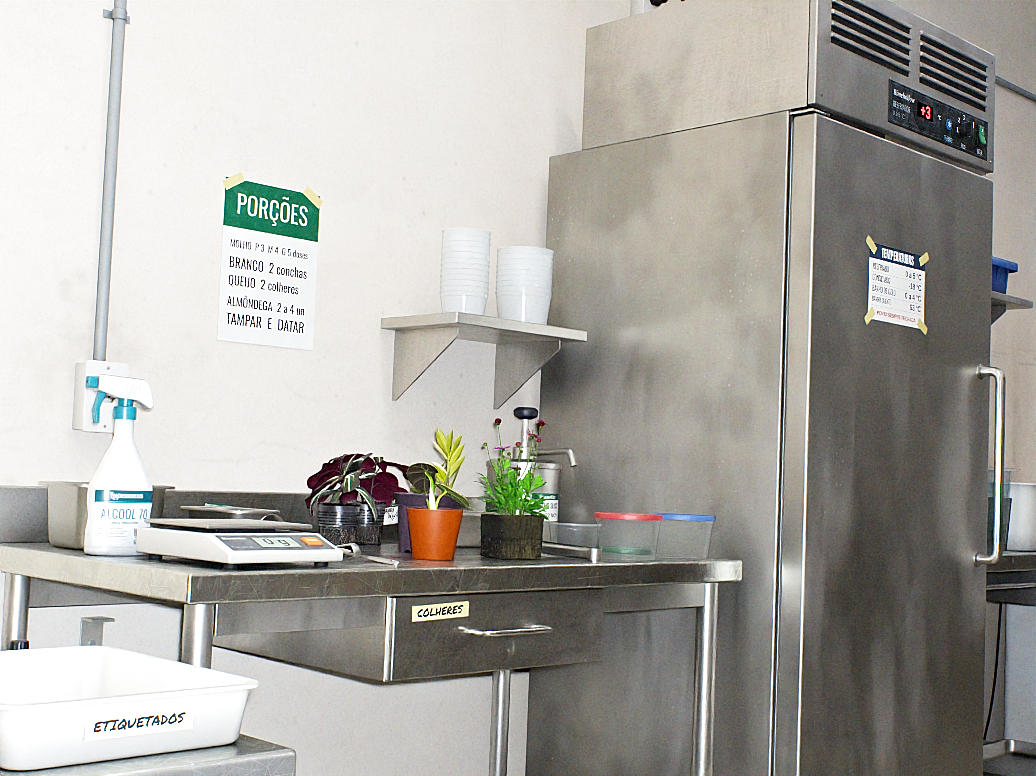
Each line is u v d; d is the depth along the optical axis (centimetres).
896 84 271.2
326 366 262.5
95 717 132.8
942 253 283.0
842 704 253.8
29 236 221.5
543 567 213.7
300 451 258.0
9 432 218.6
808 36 253.2
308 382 259.5
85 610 227.2
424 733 278.2
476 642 206.7
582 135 293.0
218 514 220.2
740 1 265.2
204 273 244.1
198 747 141.8
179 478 239.9
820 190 251.6
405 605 197.1
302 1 260.1
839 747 252.9
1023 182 471.0
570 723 283.2
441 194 283.9
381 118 273.1
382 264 272.6
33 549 202.1
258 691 250.6
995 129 457.1
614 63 287.8
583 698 281.2
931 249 279.8
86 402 223.1
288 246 256.6
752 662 252.1
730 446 259.2
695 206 269.5
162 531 188.3
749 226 259.7
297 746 256.4
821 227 251.6
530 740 291.1
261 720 250.9
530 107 302.7
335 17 265.5
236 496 245.0
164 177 238.8
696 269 268.1
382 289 272.5
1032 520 338.6
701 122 269.9
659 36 279.4
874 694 261.6
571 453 267.8
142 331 235.4
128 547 195.4
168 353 238.8
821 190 251.8
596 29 292.3
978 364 293.1
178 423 239.9
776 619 249.8
